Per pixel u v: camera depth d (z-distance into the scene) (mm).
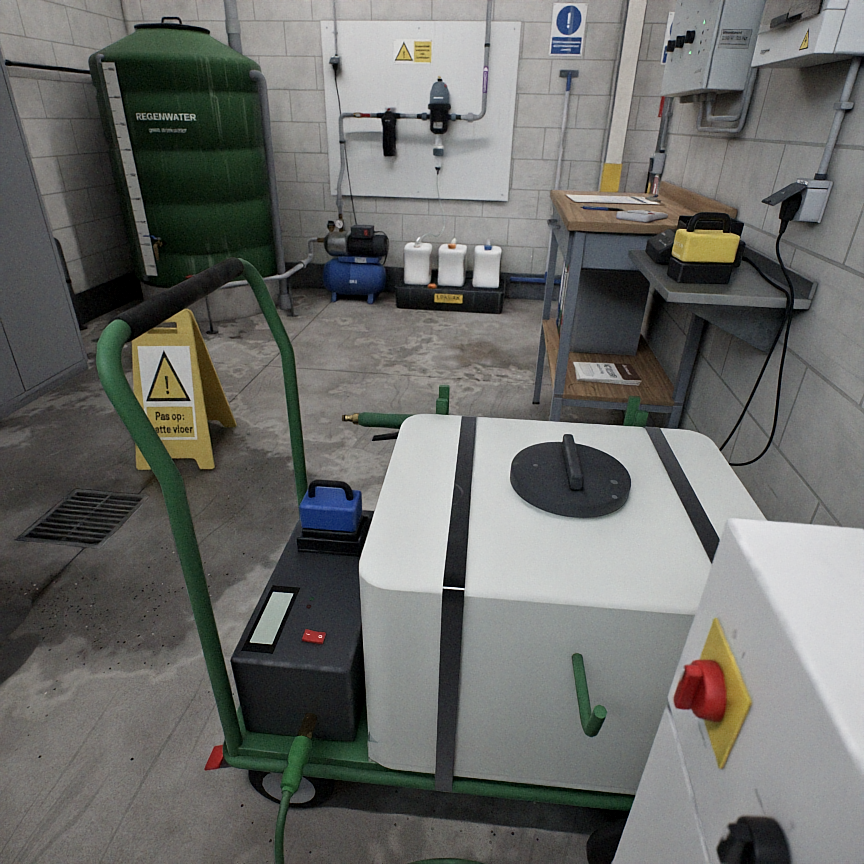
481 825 1122
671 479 1002
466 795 1172
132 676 1404
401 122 3973
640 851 538
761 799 329
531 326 3881
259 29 3827
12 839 1080
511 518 901
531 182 4071
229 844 1082
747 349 1450
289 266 4575
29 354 2677
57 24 3328
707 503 952
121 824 1108
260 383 2964
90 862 1050
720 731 383
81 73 3547
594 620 770
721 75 1563
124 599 1627
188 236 3537
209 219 3528
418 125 3969
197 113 3262
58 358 2859
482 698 868
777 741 317
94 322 3776
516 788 980
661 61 3638
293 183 4272
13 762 1209
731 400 1524
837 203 1101
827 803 269
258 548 1832
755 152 1487
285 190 4302
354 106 3961
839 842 258
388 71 3836
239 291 3830
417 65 3800
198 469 2233
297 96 3991
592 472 945
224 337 3567
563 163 3988
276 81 3963
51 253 2762
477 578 787
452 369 3182
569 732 887
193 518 1961
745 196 1530
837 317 1074
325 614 1035
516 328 3837
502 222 4223
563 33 3631
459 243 4332
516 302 4390
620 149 3730
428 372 3137
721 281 1248
